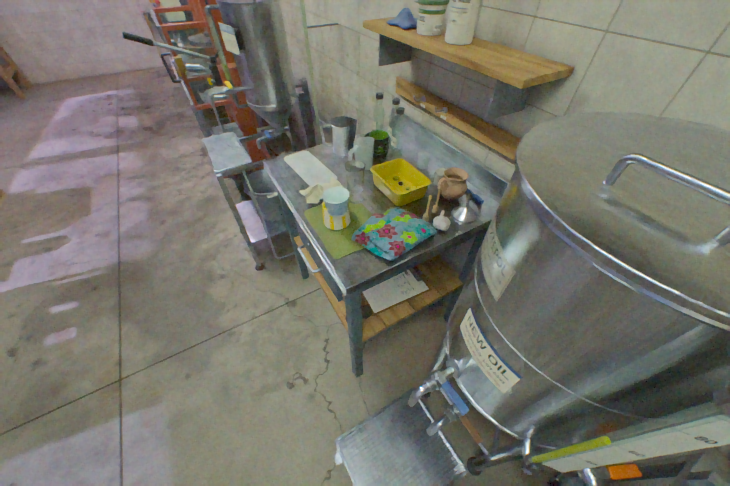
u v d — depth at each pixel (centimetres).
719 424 31.4
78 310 175.3
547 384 49.5
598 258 31.9
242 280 190.9
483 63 75.5
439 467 114.2
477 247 122.2
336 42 173.2
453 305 156.9
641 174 37.7
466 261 132.3
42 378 148.6
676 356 32.7
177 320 171.1
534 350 47.6
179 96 402.4
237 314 173.9
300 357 156.5
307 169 124.4
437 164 128.1
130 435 132.0
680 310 28.7
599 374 41.0
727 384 33.0
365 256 91.6
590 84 73.0
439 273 145.0
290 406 140.4
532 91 85.9
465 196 112.6
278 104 143.3
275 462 125.5
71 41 419.0
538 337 45.6
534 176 40.4
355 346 120.5
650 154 40.8
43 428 133.7
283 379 148.8
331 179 114.9
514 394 58.1
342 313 129.6
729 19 51.8
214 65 161.3
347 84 180.9
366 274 86.8
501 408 64.7
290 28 225.5
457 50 83.7
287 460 126.0
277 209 184.8
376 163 128.4
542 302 42.2
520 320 47.7
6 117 355.1
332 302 133.4
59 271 195.3
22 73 411.5
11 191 254.7
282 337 164.2
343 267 88.5
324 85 211.0
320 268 100.3
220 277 192.4
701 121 59.2
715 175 37.0
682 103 60.6
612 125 47.7
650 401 40.2
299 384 147.2
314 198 110.3
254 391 144.9
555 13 73.7
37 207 240.2
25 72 415.8
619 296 32.8
